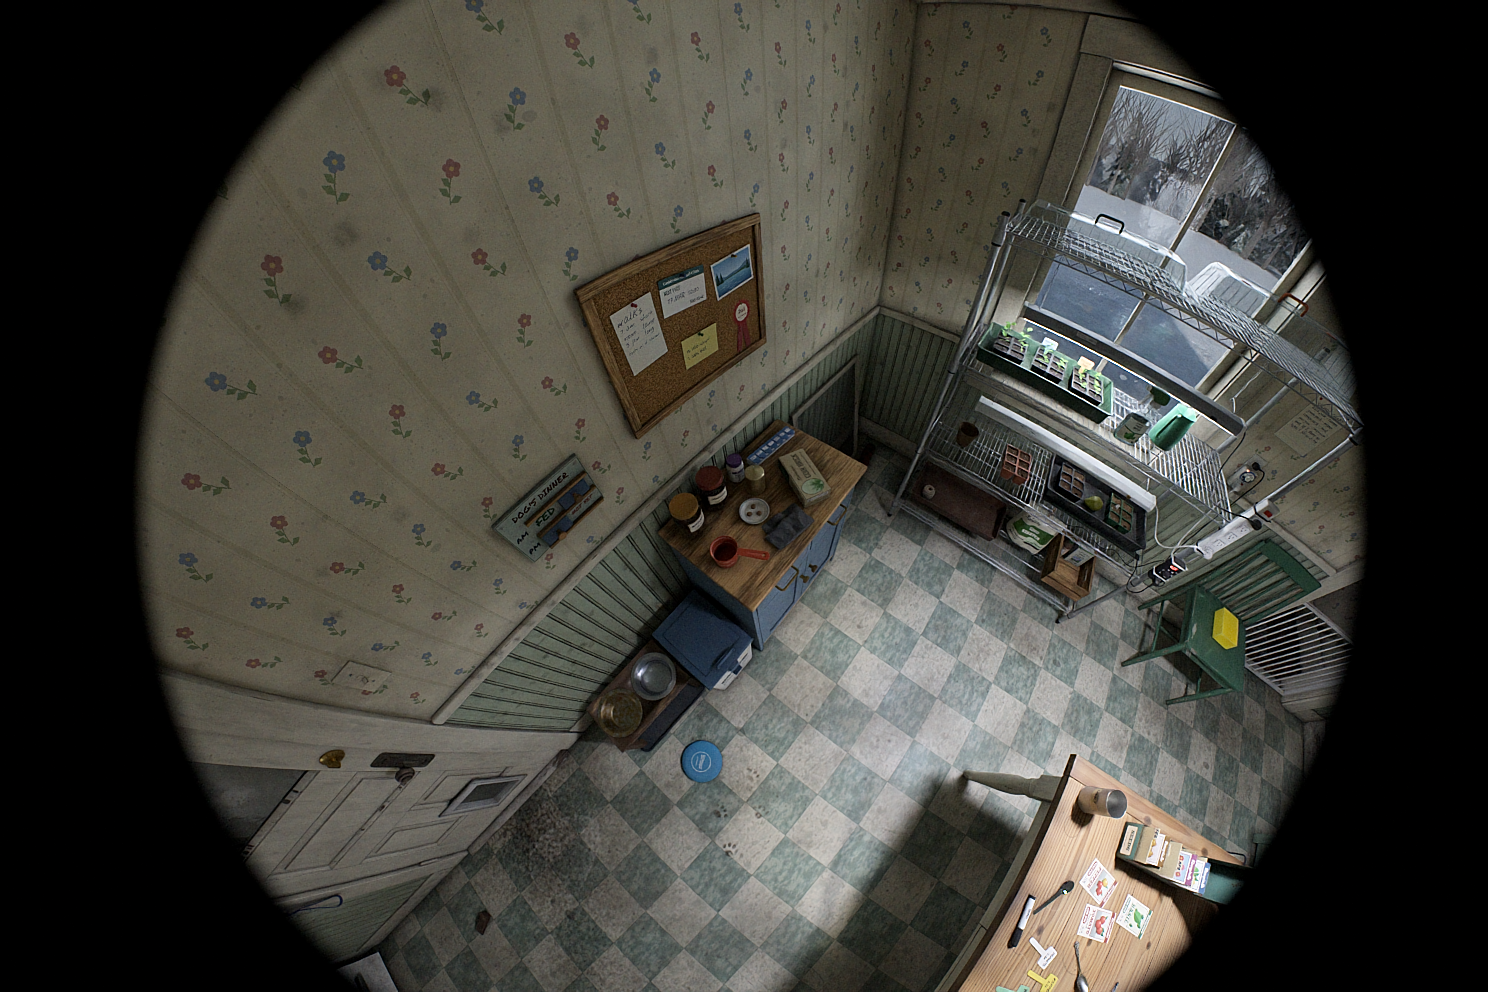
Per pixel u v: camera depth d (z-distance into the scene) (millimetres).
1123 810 518
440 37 191
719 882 1097
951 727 1377
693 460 1136
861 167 955
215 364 189
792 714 1495
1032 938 455
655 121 461
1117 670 1362
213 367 188
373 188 247
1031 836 674
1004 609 1654
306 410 304
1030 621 1596
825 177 866
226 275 164
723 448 1248
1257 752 889
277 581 331
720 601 1372
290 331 250
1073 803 623
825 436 2033
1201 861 386
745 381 1151
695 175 591
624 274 604
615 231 550
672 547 1246
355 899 603
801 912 1007
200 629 233
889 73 753
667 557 1322
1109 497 1276
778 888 1072
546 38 268
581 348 640
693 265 724
